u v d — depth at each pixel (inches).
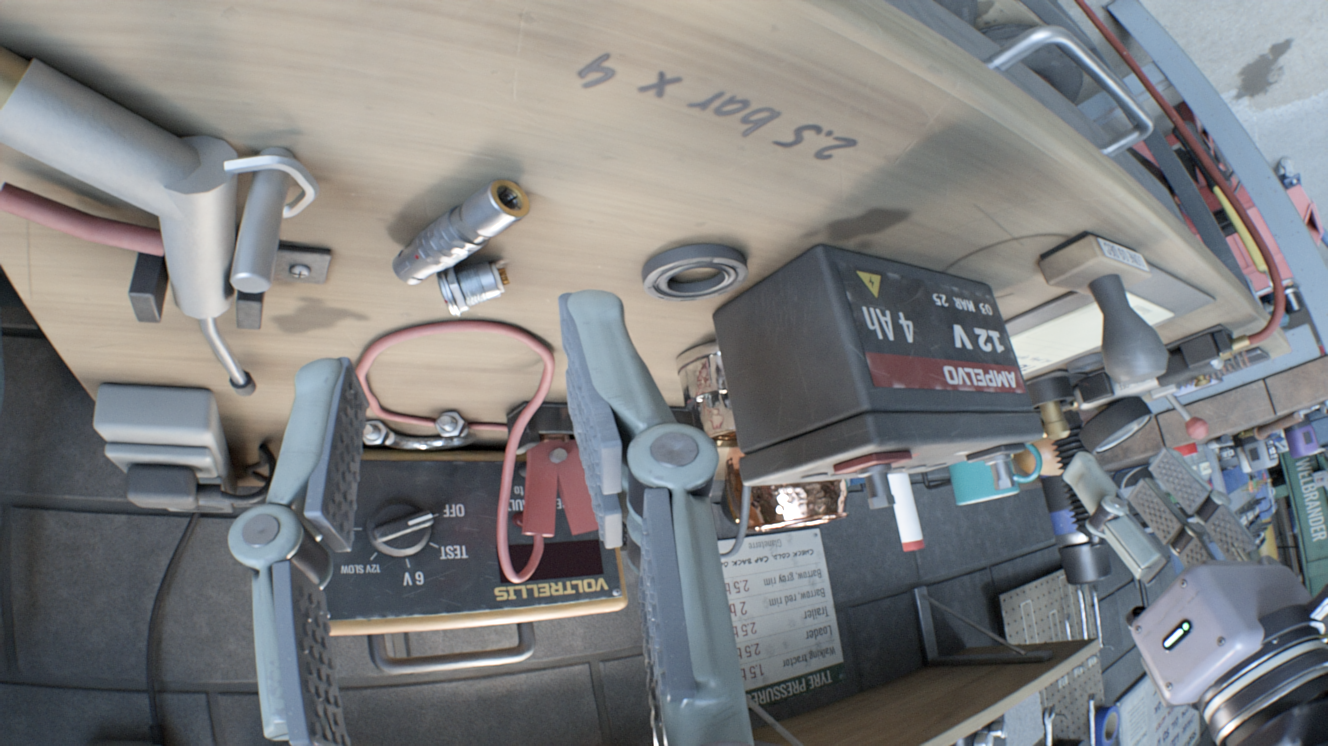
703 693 3.14
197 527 20.81
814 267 8.95
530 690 24.78
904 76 5.61
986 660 32.62
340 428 5.10
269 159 5.06
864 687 33.42
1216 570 7.86
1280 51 35.65
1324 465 63.60
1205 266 11.33
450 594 15.93
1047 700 40.22
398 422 15.57
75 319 7.75
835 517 18.84
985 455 10.01
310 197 5.69
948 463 11.36
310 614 3.94
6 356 18.44
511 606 16.62
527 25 4.60
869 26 4.98
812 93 5.82
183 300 6.61
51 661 15.47
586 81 5.37
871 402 8.09
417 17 4.30
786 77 5.57
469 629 24.68
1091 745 38.11
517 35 4.70
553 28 4.68
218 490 12.33
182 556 20.05
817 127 6.36
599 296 5.46
